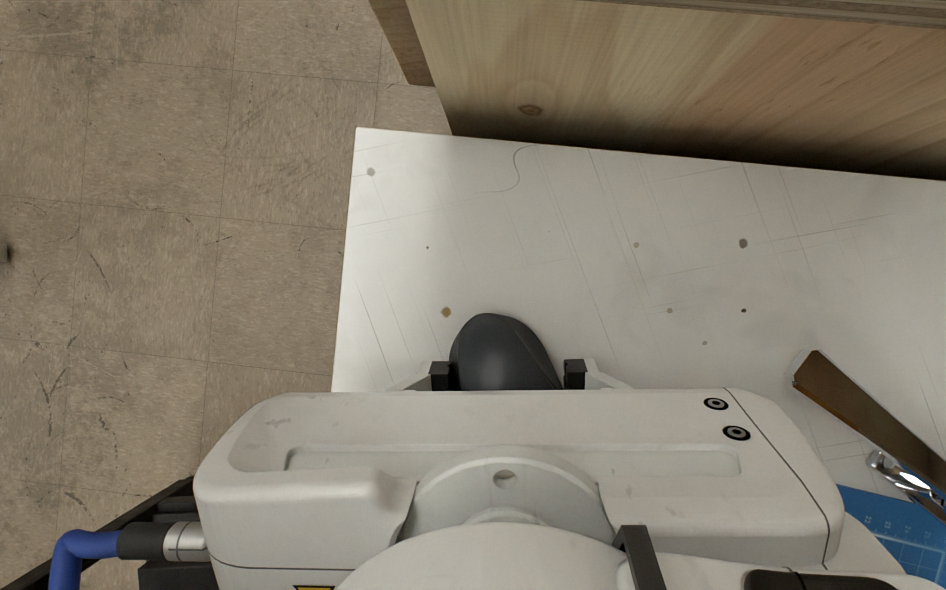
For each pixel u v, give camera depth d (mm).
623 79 203
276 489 135
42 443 1081
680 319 258
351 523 135
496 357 229
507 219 261
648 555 88
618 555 95
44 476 1083
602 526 140
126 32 1043
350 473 137
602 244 259
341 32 1021
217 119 1039
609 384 215
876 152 259
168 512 930
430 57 202
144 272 1058
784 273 255
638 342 260
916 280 252
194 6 1034
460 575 86
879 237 252
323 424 180
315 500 133
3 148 1064
